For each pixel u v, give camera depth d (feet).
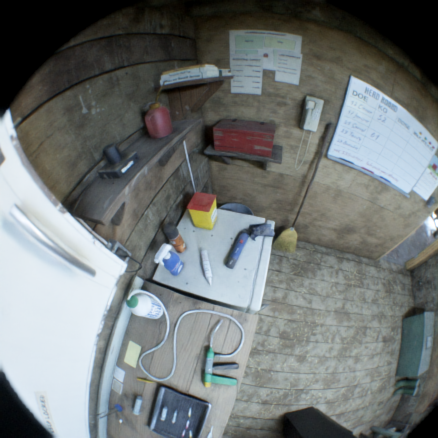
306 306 4.835
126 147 1.435
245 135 2.553
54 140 0.536
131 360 1.702
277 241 5.672
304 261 5.687
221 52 1.494
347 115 1.914
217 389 1.573
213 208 2.755
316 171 3.215
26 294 0.222
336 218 4.490
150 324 2.023
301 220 5.118
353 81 1.213
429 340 1.867
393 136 1.648
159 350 1.834
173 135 1.426
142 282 2.320
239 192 4.850
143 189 2.007
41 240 0.249
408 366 2.165
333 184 3.537
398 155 1.905
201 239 2.944
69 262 0.377
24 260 0.226
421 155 1.415
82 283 0.547
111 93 0.820
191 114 2.471
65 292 0.440
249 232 2.980
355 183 3.211
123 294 1.990
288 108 2.341
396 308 4.266
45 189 0.281
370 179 2.893
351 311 4.570
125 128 1.276
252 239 2.846
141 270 2.377
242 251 2.808
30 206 0.231
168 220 2.928
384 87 0.894
